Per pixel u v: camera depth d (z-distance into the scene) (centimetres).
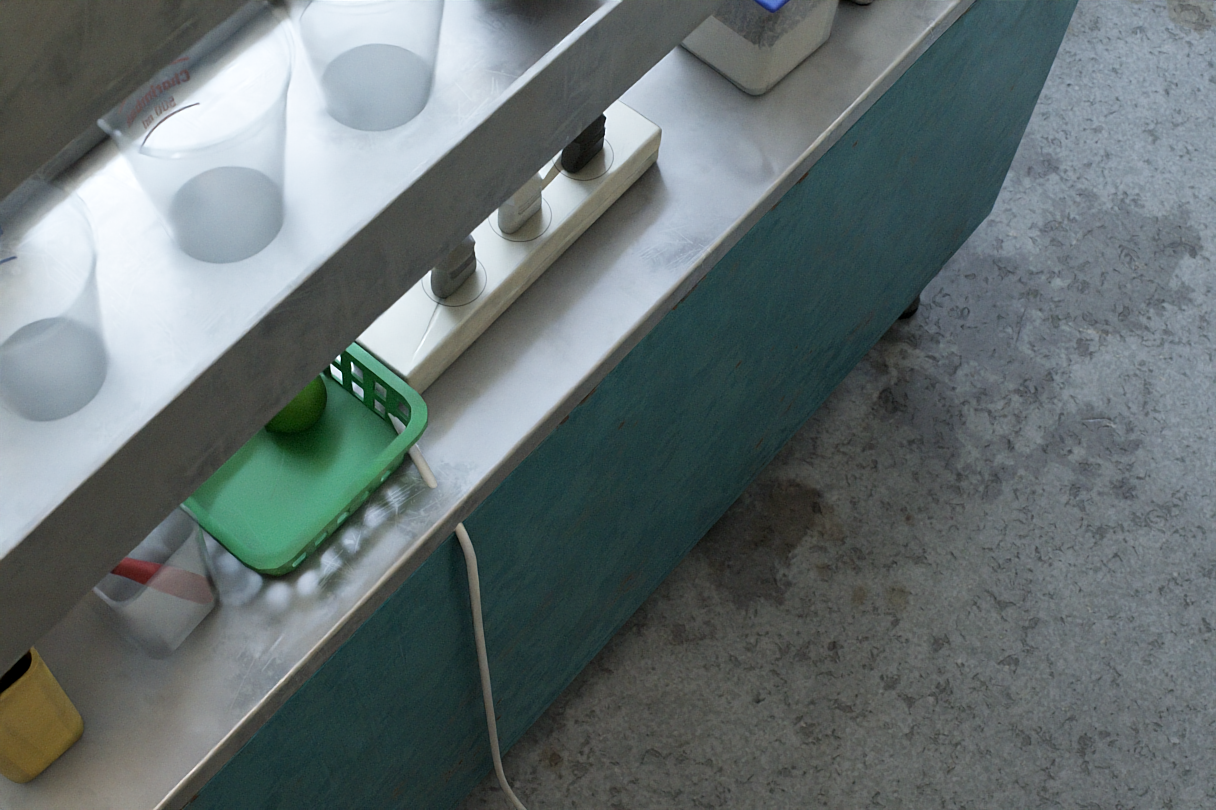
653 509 148.7
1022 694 190.0
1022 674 191.2
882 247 158.8
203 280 78.6
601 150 113.0
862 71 122.4
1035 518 200.8
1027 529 200.0
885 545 198.1
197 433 71.3
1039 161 226.5
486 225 109.7
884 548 197.9
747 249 121.0
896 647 192.1
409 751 132.2
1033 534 199.8
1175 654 193.2
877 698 189.0
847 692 189.2
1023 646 192.8
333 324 75.7
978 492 202.1
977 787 184.5
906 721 187.9
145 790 94.6
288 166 81.9
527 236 109.4
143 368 76.2
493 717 141.2
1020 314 214.5
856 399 207.3
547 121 80.8
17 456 73.7
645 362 117.7
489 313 108.6
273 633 99.6
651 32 84.2
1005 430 206.3
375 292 77.2
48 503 65.3
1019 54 155.8
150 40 52.0
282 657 98.9
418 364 104.6
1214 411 209.2
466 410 107.4
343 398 106.9
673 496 152.0
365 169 82.1
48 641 98.5
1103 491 203.0
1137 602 196.1
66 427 74.6
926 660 191.5
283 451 104.9
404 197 73.6
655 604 193.2
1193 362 212.5
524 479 111.7
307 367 76.2
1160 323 215.1
